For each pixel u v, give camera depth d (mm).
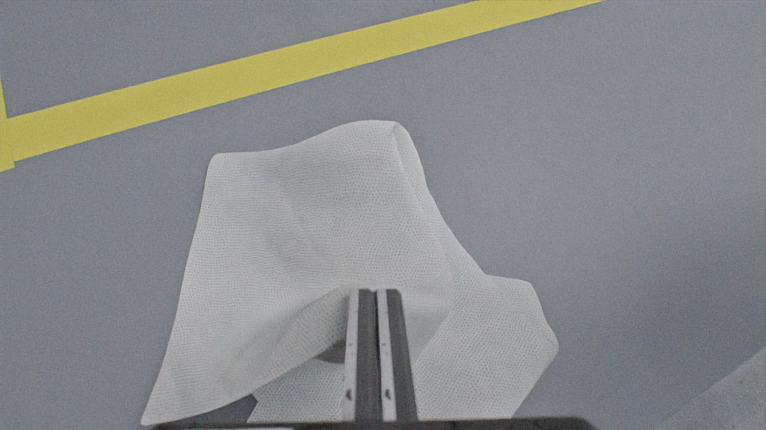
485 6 340
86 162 246
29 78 264
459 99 299
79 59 274
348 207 205
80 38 280
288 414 204
